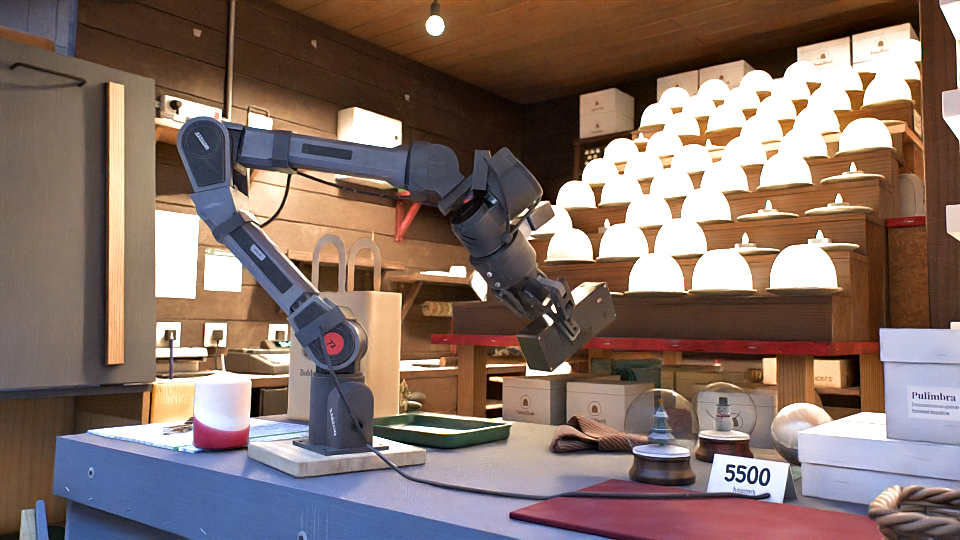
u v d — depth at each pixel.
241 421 0.974
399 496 0.718
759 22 3.171
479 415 1.603
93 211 2.022
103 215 2.041
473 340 1.548
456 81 3.907
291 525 0.748
